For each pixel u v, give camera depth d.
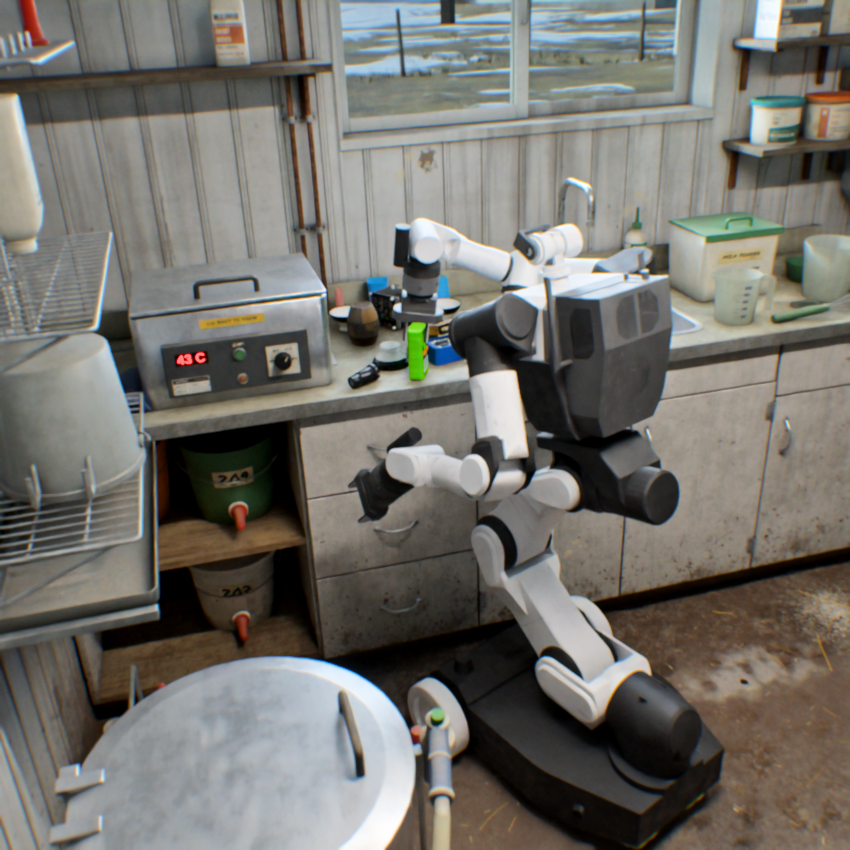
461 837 2.069
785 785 2.161
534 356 1.745
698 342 2.366
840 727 2.319
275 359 2.113
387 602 2.477
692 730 1.928
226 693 1.336
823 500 2.759
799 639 2.630
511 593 2.164
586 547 2.585
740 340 2.389
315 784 1.173
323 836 1.103
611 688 2.026
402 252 2.042
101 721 2.455
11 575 1.605
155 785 1.184
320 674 1.368
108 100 2.340
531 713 2.181
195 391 2.102
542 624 2.150
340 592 2.421
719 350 2.384
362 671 2.589
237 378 2.116
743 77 2.761
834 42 2.573
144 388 2.102
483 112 2.719
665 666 2.552
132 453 1.637
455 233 2.079
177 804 1.154
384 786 1.170
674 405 2.455
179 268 2.323
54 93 2.300
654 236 2.933
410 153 2.608
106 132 2.371
